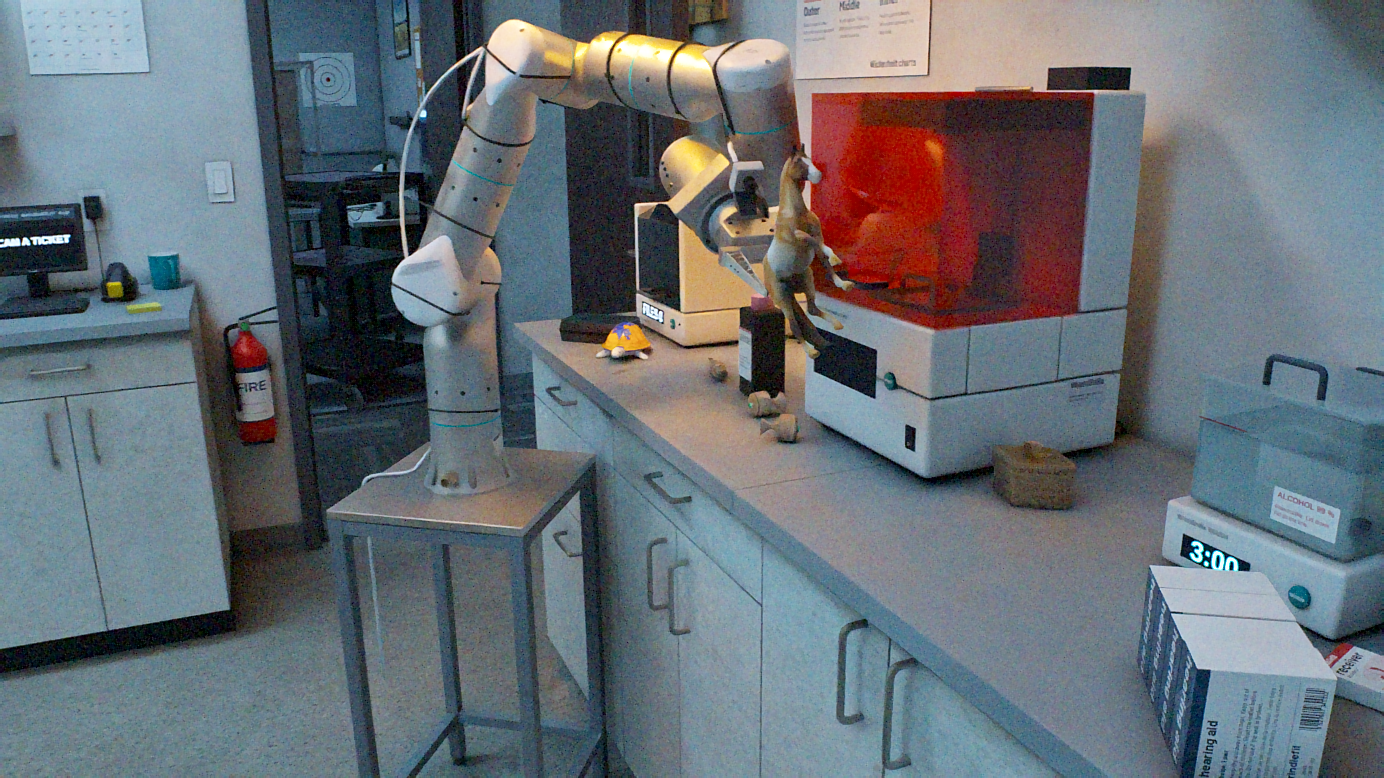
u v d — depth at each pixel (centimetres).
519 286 499.0
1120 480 137.3
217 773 222.1
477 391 177.7
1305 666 73.4
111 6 277.1
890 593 107.0
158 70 285.9
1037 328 136.4
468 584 310.7
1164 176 145.0
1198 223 140.6
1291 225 127.7
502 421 467.8
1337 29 118.9
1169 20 140.8
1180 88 140.6
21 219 264.8
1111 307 141.0
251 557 327.9
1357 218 119.7
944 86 187.5
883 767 116.5
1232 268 136.5
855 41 211.1
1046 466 126.9
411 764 204.2
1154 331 150.0
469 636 280.4
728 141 138.4
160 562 264.0
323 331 654.9
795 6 232.1
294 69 654.7
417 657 269.8
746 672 148.5
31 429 244.6
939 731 105.1
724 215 130.7
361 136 853.4
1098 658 93.9
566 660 245.4
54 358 243.0
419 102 685.0
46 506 249.9
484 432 180.2
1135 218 150.7
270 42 298.9
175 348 253.5
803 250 113.4
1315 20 121.3
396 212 605.3
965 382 133.7
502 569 320.5
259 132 299.3
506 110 156.5
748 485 137.3
